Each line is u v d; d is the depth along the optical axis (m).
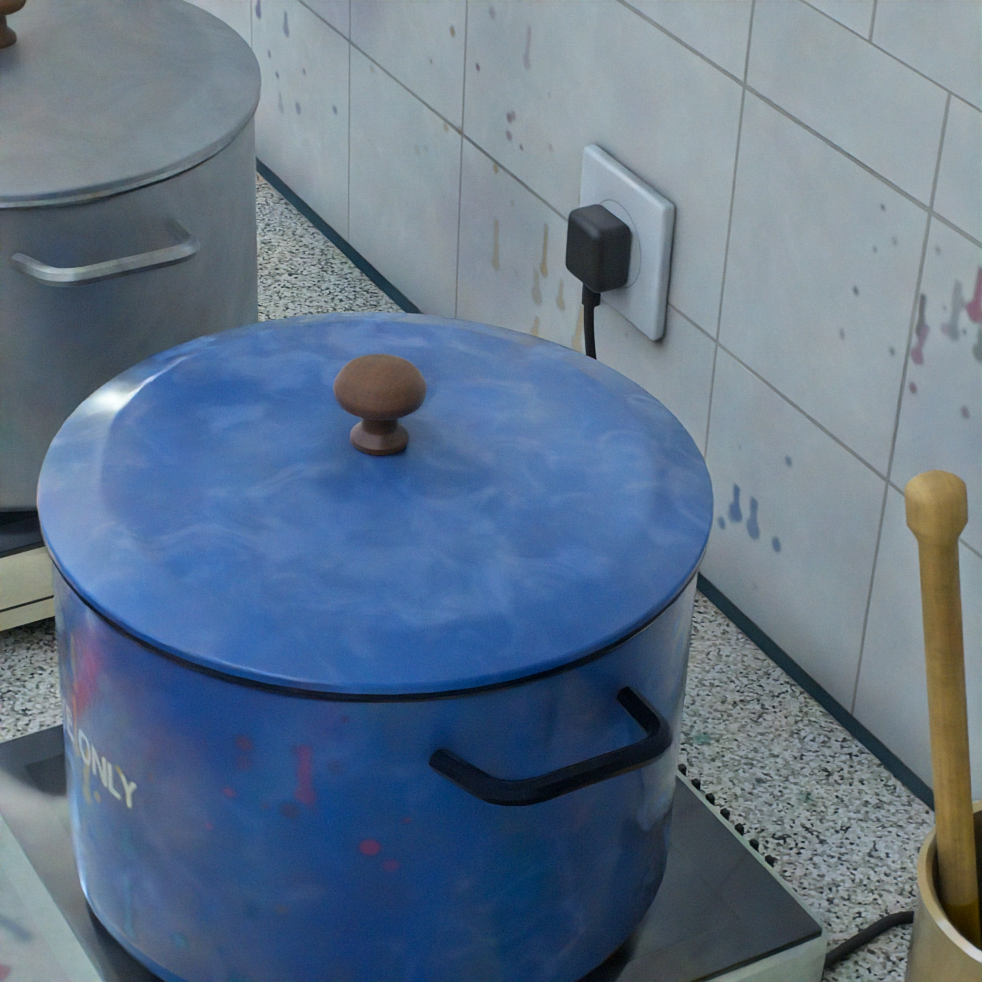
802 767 1.311
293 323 1.138
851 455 1.283
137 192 1.276
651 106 1.365
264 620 0.952
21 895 1.129
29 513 1.366
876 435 1.260
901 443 1.243
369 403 1.008
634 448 1.057
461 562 0.981
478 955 1.029
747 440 1.366
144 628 0.958
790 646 1.381
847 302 1.252
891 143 1.190
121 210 1.275
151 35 1.373
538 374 1.101
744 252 1.321
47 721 1.319
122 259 1.245
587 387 1.096
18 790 1.180
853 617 1.320
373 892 0.998
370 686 0.935
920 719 1.290
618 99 1.393
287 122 1.793
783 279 1.296
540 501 1.016
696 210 1.352
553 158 1.473
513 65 1.486
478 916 1.016
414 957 1.020
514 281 1.554
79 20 1.378
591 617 0.969
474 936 1.022
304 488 1.012
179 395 1.076
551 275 1.510
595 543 0.998
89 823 1.066
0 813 1.169
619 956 1.105
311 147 1.768
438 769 0.953
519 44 1.474
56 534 1.004
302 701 0.947
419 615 0.956
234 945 1.028
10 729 1.312
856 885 1.239
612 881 1.058
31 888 1.133
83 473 1.031
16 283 1.274
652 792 1.060
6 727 1.314
